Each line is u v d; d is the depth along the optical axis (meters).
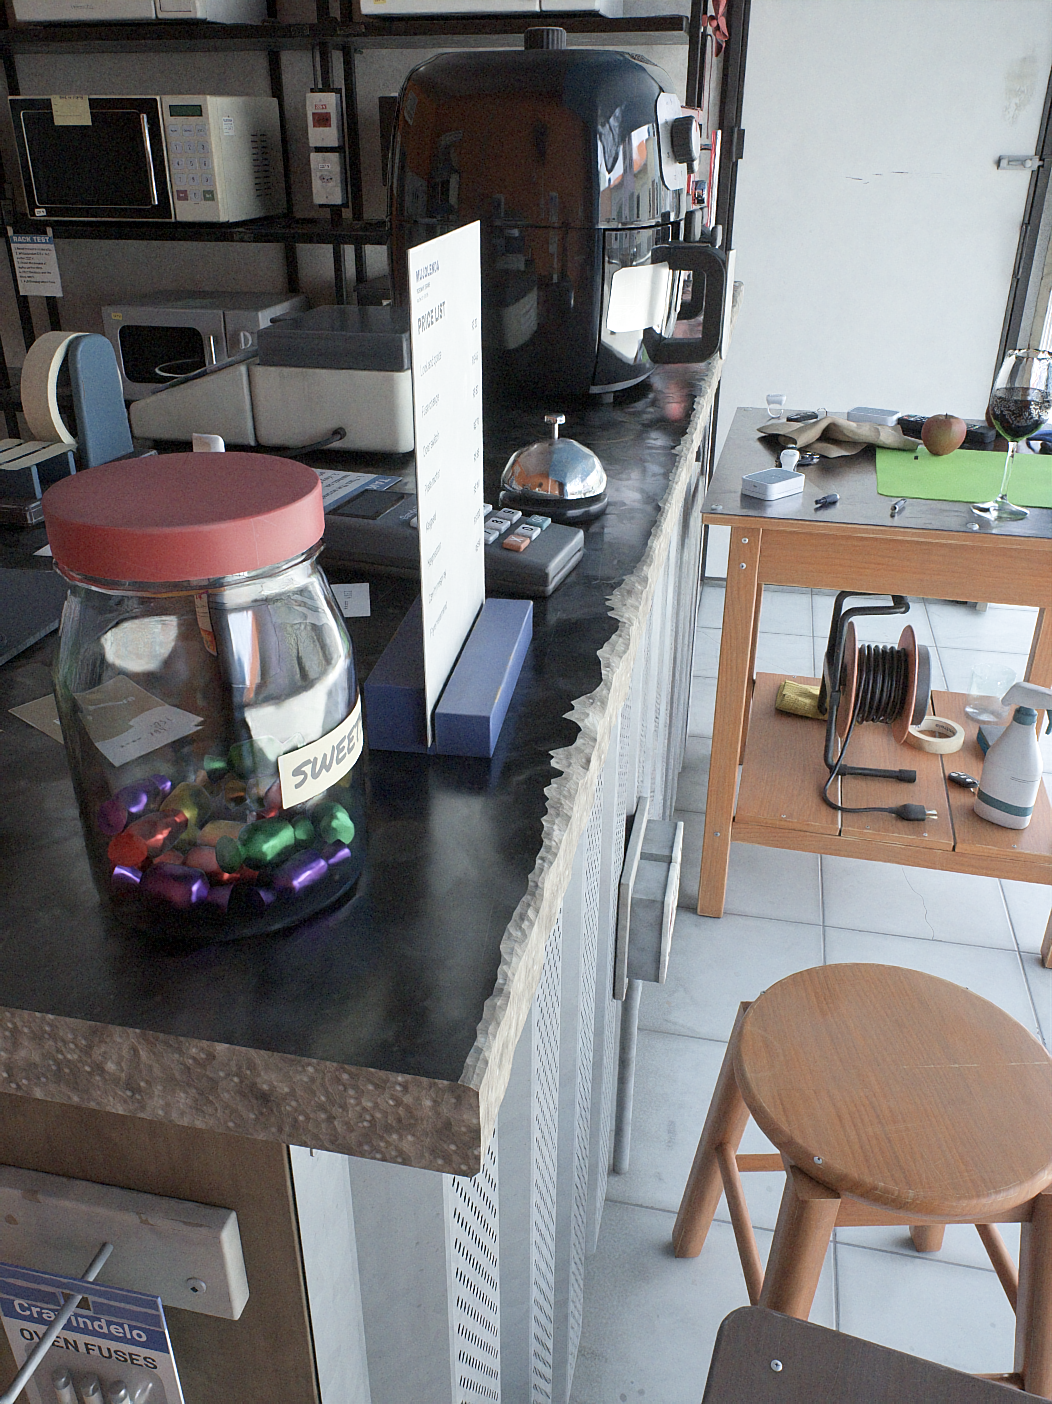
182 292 3.240
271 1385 0.472
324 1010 0.368
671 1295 1.347
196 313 2.950
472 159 1.069
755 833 1.902
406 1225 0.500
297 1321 0.448
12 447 0.856
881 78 2.765
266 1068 0.356
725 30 2.729
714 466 3.271
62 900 0.421
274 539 0.351
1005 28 2.667
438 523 0.500
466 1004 0.371
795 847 1.894
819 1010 1.137
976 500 1.659
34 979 0.382
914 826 1.859
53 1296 0.414
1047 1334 1.035
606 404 1.169
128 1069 0.371
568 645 0.627
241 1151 0.409
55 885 0.429
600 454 0.992
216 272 3.374
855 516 1.597
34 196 2.900
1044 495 1.681
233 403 0.980
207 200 2.813
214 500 0.357
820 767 2.030
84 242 3.421
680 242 1.154
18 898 0.422
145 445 1.021
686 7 2.819
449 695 0.523
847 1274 1.372
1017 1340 1.075
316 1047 0.354
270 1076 0.357
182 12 2.635
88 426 0.877
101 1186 0.433
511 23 2.485
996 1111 1.021
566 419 1.110
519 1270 0.807
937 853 1.834
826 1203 0.972
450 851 0.449
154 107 2.742
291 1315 0.447
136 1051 0.366
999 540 1.536
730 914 1.998
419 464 0.456
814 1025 1.119
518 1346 0.845
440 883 0.430
